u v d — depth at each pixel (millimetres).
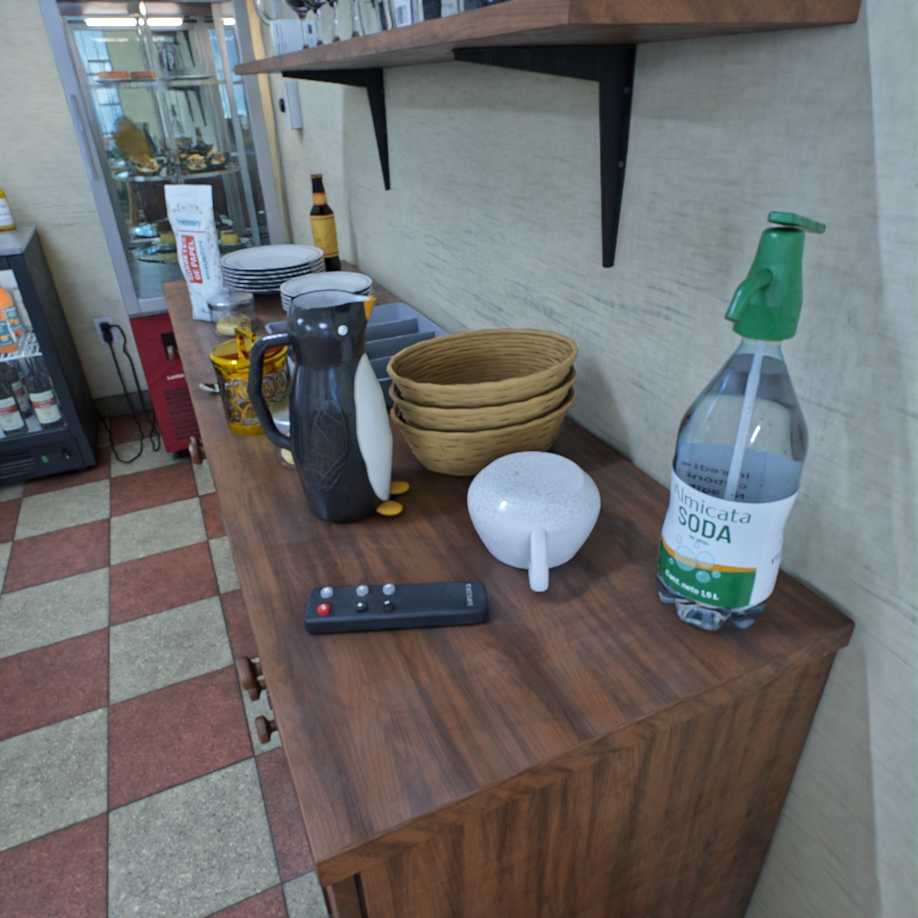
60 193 2616
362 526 719
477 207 1059
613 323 804
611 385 838
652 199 694
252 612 607
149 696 1641
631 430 821
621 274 769
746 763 625
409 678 534
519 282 991
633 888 645
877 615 563
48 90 2462
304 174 2070
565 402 825
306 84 1810
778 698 592
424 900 495
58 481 2570
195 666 1721
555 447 859
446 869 488
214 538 2212
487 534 631
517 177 928
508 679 530
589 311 844
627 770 536
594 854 578
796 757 669
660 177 676
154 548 2172
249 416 901
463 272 1164
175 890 1240
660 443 775
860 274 507
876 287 498
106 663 1740
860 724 606
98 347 2916
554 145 830
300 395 661
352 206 1681
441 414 739
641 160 696
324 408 652
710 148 610
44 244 2668
